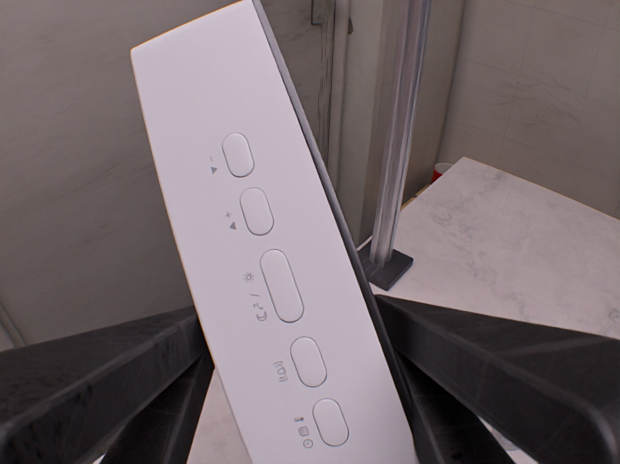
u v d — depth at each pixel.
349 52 0.860
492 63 1.104
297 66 0.806
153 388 0.061
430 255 0.512
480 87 1.164
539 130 1.107
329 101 0.941
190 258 0.085
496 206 0.610
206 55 0.092
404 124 0.369
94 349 0.054
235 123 0.089
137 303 0.723
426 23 0.321
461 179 0.672
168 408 0.074
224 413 0.335
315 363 0.080
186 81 0.091
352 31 0.829
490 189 0.650
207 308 0.083
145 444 0.067
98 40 0.473
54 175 0.504
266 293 0.083
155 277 0.736
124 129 0.566
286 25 0.731
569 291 0.462
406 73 0.343
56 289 0.571
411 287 0.466
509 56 1.061
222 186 0.087
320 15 0.783
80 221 0.566
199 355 0.084
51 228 0.530
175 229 0.086
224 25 0.093
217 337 0.082
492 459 0.064
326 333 0.081
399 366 0.085
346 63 0.879
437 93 1.151
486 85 1.149
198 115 0.089
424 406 0.075
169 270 0.758
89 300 0.632
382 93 0.898
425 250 0.520
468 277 0.481
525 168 1.190
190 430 0.077
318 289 0.083
